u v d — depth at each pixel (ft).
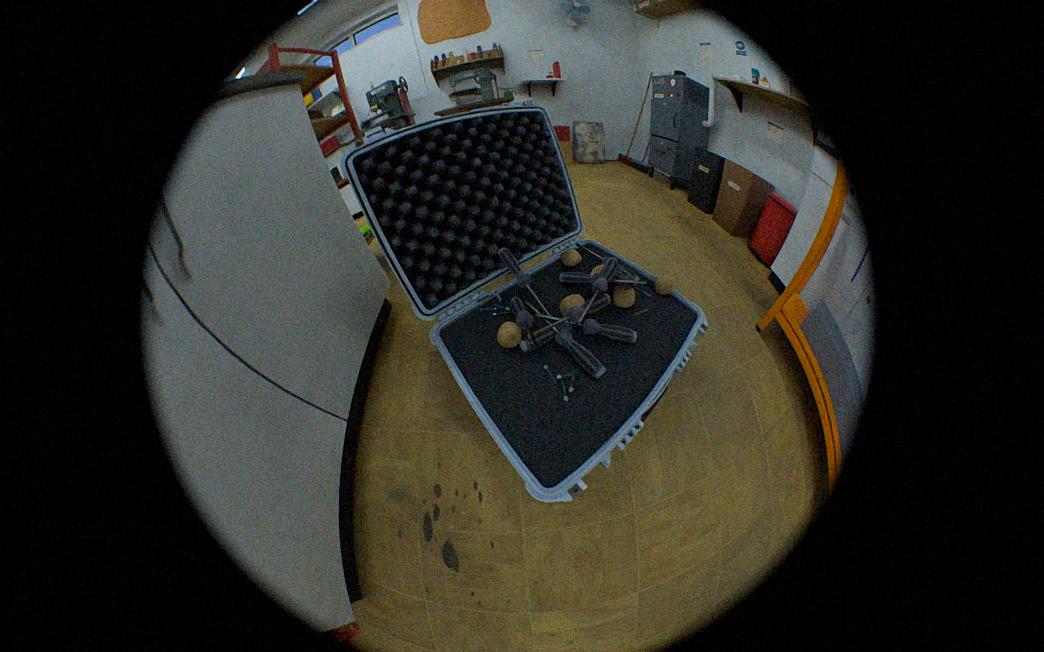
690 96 1.831
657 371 1.016
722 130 1.993
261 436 0.465
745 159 1.818
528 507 1.033
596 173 5.099
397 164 1.037
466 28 2.249
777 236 1.452
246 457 0.307
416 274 1.366
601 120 5.245
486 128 1.151
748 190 1.703
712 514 0.575
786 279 1.264
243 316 0.514
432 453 1.344
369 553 0.714
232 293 0.436
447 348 1.343
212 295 0.298
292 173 0.729
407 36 2.061
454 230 1.381
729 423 0.985
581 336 1.256
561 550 0.783
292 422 0.723
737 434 0.892
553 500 0.703
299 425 0.768
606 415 0.935
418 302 1.369
